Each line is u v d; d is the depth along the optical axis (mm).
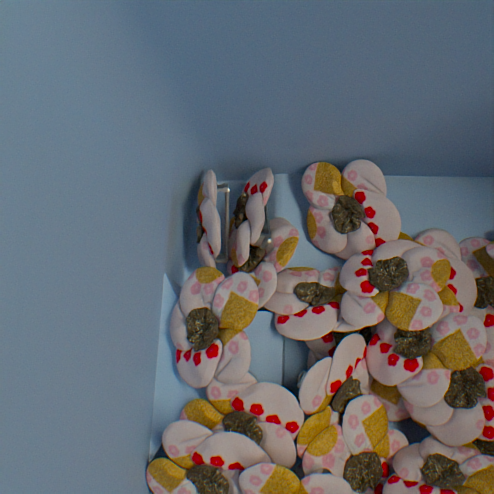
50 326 197
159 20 222
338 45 235
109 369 246
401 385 290
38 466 184
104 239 244
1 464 164
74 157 218
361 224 337
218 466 272
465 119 293
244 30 227
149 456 294
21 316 178
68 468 205
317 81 262
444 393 278
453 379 295
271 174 344
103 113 244
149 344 299
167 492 282
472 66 246
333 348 322
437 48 235
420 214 362
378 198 331
